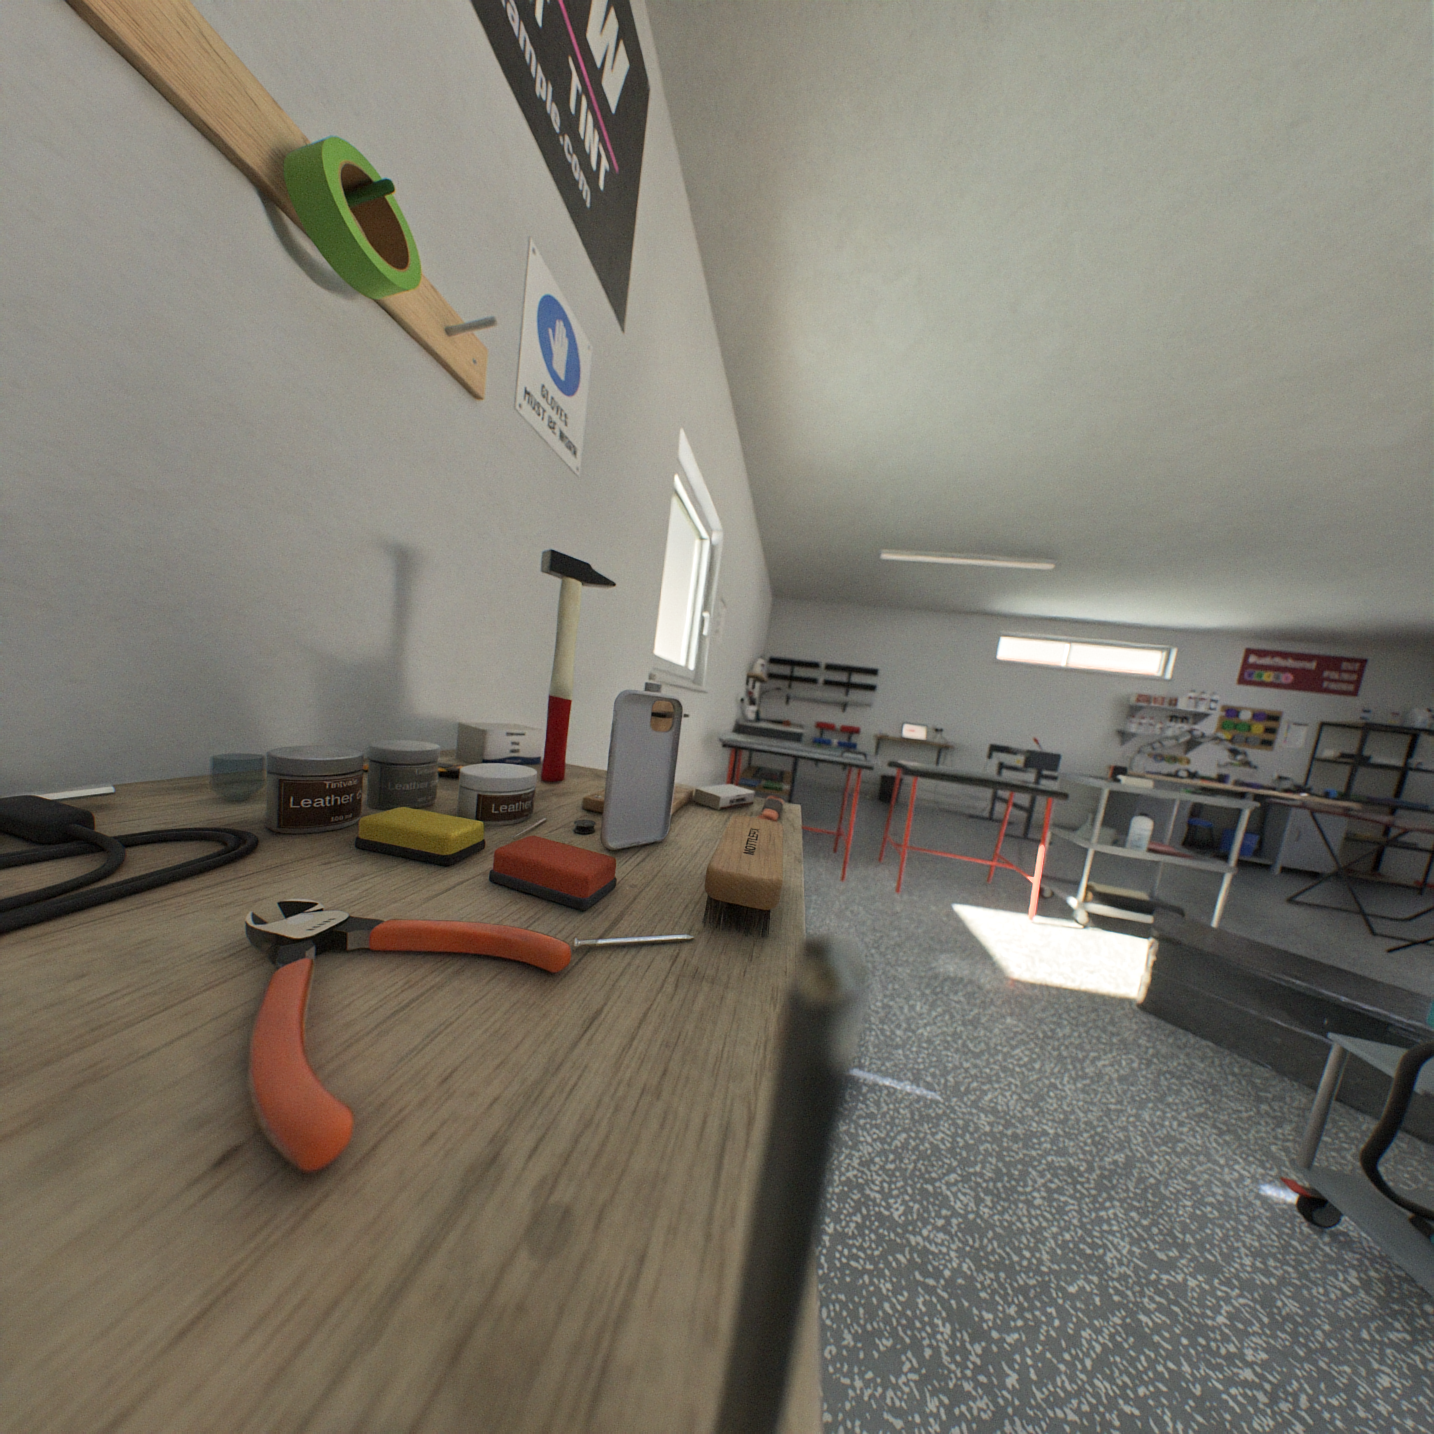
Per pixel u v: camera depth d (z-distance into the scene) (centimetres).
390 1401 7.6
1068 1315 72.0
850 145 112.4
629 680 142.6
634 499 125.8
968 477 251.5
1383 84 89.1
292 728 48.8
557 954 19.2
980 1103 112.7
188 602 39.1
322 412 47.0
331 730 53.0
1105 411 188.6
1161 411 184.1
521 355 73.9
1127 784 224.6
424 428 58.9
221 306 38.1
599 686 122.1
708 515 224.3
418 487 59.4
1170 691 488.8
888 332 165.5
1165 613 432.0
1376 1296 79.6
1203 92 94.3
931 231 129.5
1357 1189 90.0
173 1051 13.5
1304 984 134.8
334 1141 10.8
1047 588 409.5
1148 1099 121.1
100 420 32.7
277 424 43.3
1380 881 426.9
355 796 33.3
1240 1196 96.1
